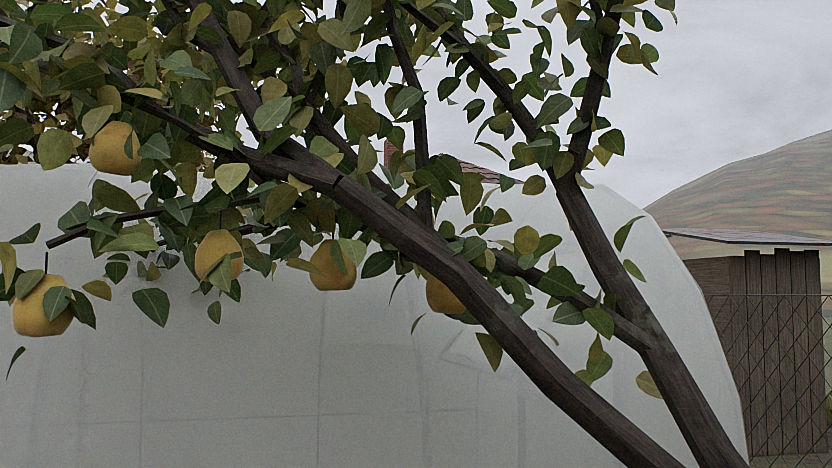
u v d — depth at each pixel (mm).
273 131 1359
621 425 1220
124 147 1124
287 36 1501
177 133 1336
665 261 2443
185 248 1914
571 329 2192
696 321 2285
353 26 1276
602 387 2108
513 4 1783
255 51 1782
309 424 1877
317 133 1499
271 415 1862
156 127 1372
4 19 1403
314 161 1296
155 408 1808
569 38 1628
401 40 1442
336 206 1765
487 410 1985
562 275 1168
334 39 1387
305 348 1976
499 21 1912
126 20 1309
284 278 2094
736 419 2142
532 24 1820
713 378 2184
